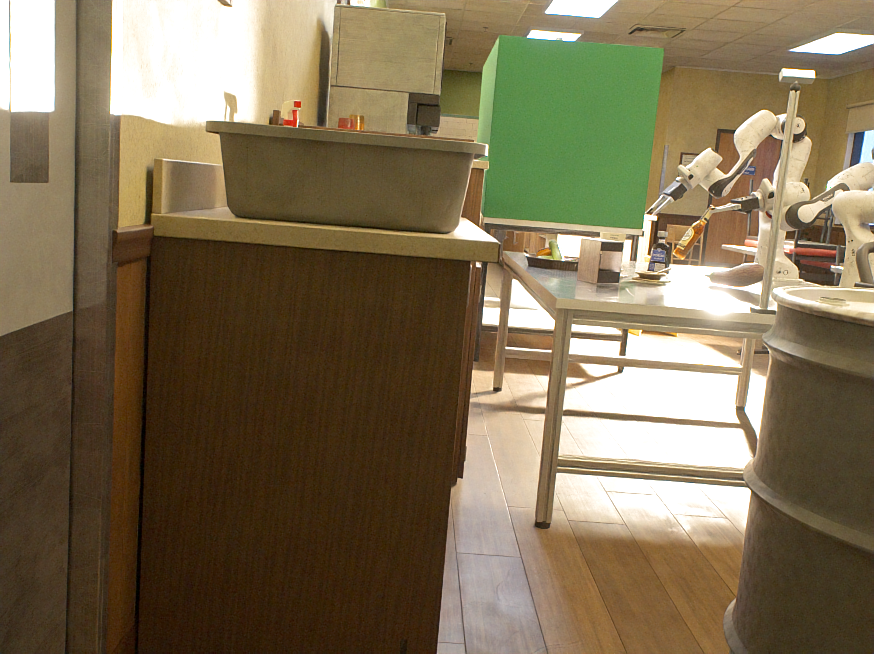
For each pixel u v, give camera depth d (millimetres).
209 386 1704
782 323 1418
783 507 1353
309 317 1686
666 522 2858
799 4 8153
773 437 1415
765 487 1418
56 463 1417
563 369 2638
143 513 1741
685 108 12255
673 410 4428
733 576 2483
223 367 1699
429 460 1735
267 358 1697
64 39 1330
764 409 1479
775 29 9326
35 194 1267
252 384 1705
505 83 5007
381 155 1707
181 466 1728
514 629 2078
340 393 1711
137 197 1599
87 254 1432
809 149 3888
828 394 1288
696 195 12443
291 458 1729
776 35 9635
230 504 1741
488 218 5129
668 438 3888
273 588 1770
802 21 8853
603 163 5084
